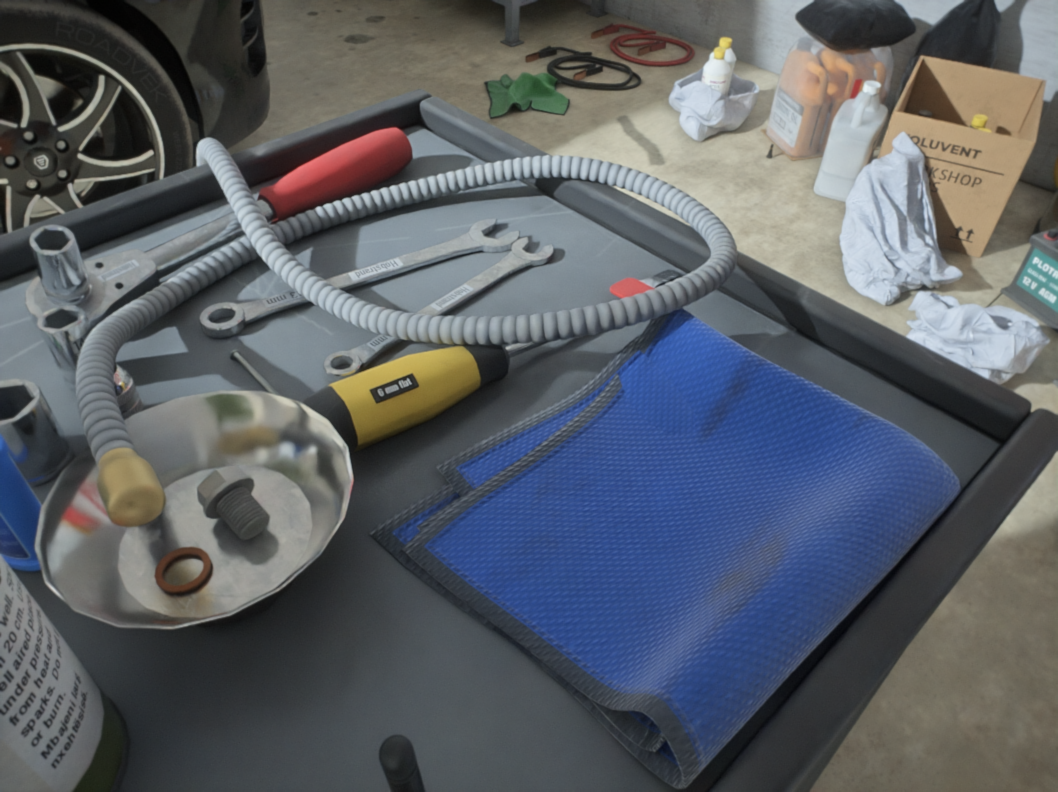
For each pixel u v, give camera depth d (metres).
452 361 0.377
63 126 1.765
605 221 0.510
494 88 2.853
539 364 0.415
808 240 2.213
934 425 0.389
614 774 0.269
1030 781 1.188
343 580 0.321
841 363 0.421
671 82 2.945
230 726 0.278
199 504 0.323
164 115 1.867
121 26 2.001
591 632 0.299
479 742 0.276
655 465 0.359
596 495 0.345
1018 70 2.440
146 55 1.781
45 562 0.274
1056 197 2.141
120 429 0.298
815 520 0.310
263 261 0.476
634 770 0.270
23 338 0.422
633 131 2.660
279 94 2.808
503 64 3.032
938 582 0.305
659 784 0.267
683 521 0.336
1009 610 1.394
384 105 0.589
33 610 0.223
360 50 3.101
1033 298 1.987
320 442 0.323
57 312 0.380
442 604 0.314
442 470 0.357
